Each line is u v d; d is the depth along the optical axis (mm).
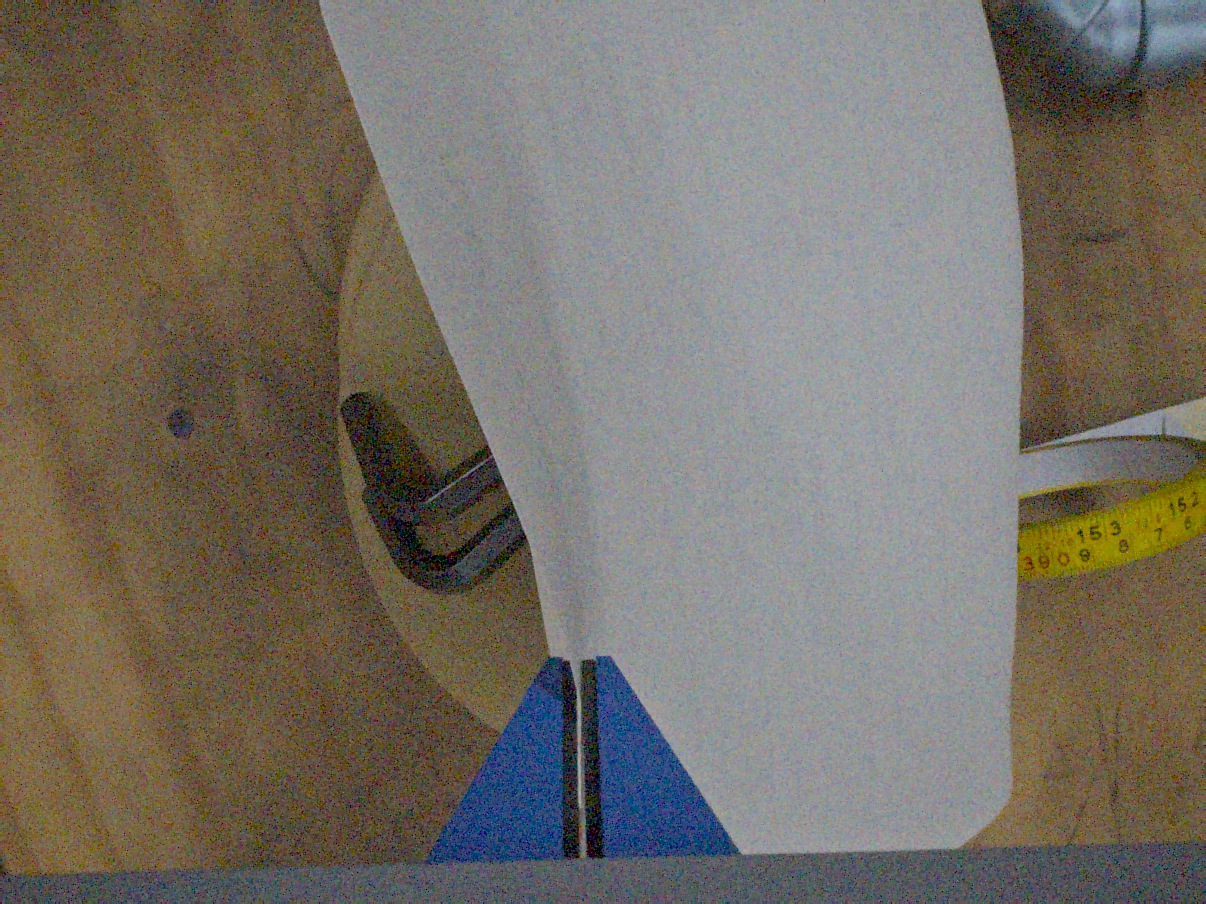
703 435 235
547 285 195
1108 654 425
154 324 394
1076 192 408
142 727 407
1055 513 419
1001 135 262
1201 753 431
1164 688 428
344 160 392
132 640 404
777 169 238
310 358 398
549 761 164
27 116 385
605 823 152
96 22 383
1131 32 369
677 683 234
